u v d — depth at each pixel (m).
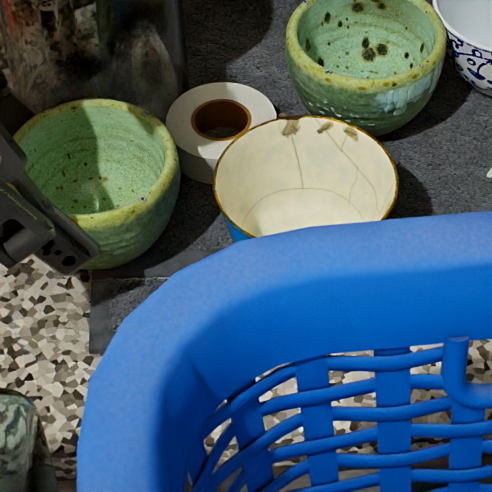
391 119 0.661
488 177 0.672
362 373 0.594
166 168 0.598
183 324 0.364
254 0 0.758
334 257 0.381
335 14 0.696
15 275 0.635
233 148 0.613
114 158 0.647
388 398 0.418
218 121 0.694
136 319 0.366
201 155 0.656
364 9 0.697
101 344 0.601
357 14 0.700
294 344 0.392
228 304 0.371
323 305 0.385
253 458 0.417
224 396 0.387
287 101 0.711
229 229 0.595
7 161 0.541
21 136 0.614
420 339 0.399
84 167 0.649
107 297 0.620
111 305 0.616
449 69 0.728
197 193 0.665
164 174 0.595
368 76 0.706
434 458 0.442
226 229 0.649
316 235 0.386
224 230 0.648
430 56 0.649
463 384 0.414
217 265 0.379
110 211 0.580
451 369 0.408
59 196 0.643
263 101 0.683
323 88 0.648
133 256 0.612
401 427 0.429
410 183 0.669
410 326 0.395
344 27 0.703
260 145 0.625
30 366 0.599
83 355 0.602
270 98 0.713
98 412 0.345
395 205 0.659
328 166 0.637
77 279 0.633
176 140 0.664
